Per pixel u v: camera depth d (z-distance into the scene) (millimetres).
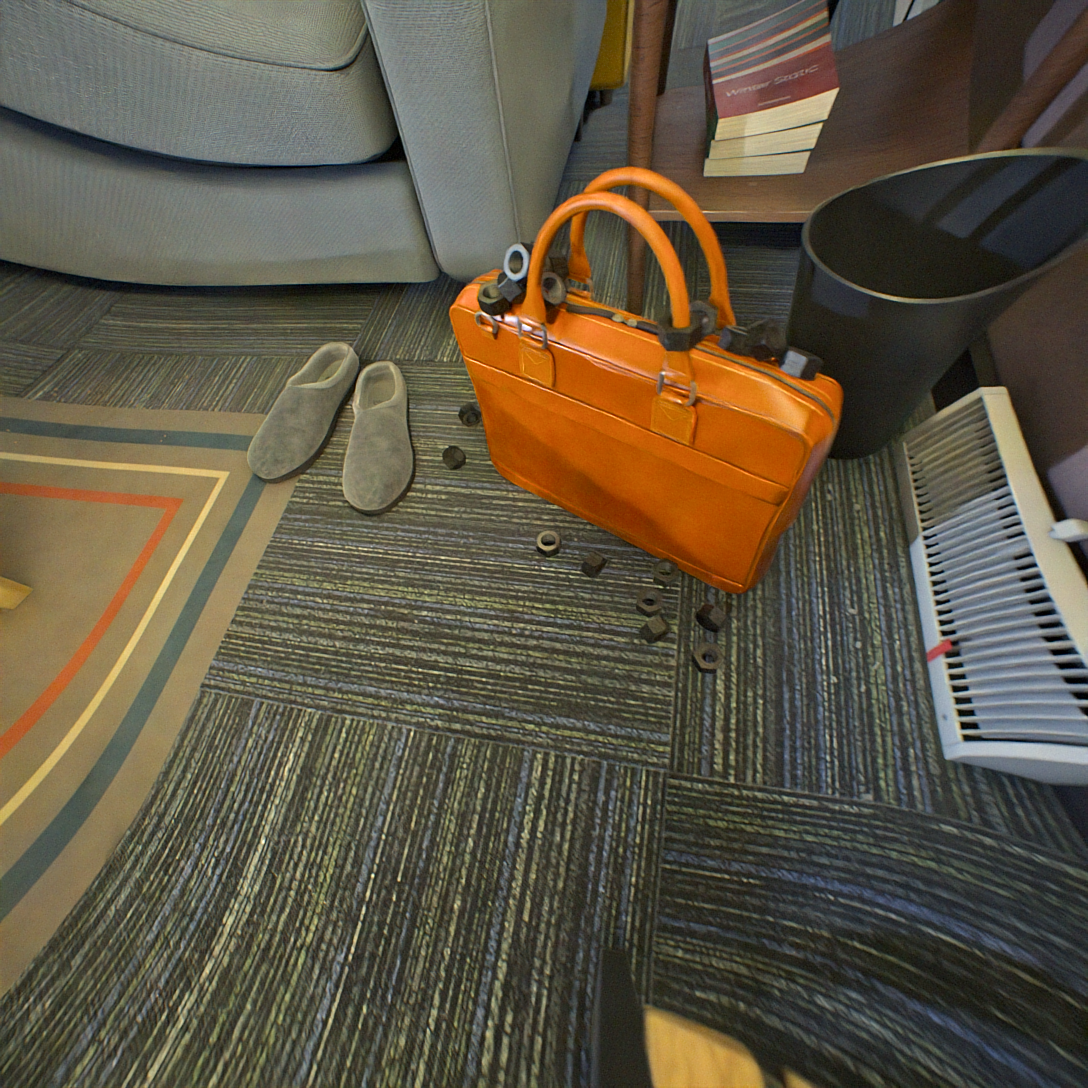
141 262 911
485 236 744
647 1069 243
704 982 497
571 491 721
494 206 707
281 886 576
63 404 1027
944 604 645
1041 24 862
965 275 657
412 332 1015
